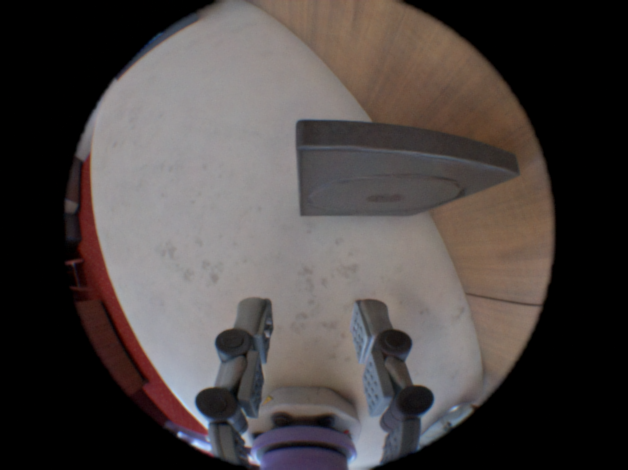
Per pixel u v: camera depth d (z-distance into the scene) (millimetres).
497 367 211
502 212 158
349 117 298
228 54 305
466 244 235
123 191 280
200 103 295
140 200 280
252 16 318
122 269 270
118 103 295
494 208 167
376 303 93
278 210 284
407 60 164
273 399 234
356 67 245
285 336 271
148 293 269
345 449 161
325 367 268
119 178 282
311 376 267
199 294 272
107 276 1122
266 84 300
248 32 312
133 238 275
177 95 296
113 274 268
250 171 287
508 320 184
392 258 283
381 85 228
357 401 264
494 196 161
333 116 297
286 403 220
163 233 277
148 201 280
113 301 1109
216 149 289
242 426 51
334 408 219
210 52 306
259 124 293
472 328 277
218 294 273
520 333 153
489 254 198
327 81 302
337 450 162
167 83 298
